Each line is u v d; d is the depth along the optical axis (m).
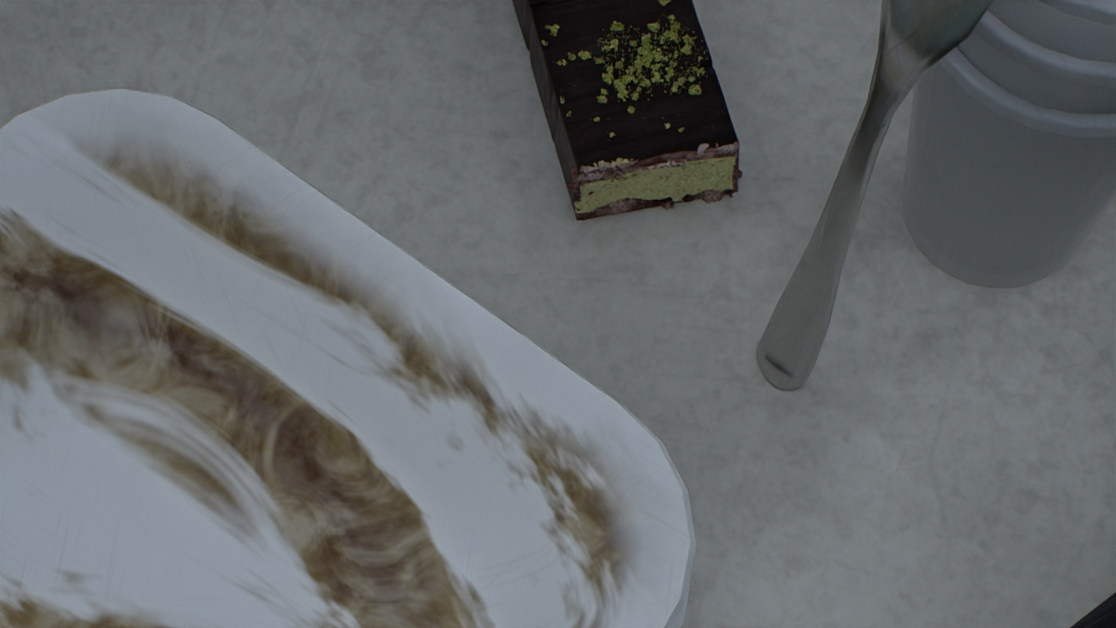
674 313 0.514
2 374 0.454
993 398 0.502
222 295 0.454
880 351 0.508
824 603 0.486
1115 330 0.508
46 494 0.451
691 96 0.511
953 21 0.391
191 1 0.551
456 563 0.442
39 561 0.446
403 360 0.434
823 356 0.508
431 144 0.533
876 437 0.500
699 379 0.507
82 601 0.442
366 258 0.431
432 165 0.531
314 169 0.532
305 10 0.549
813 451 0.499
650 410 0.505
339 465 0.451
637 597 0.403
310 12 0.548
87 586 0.443
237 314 0.454
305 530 0.446
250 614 0.440
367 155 0.533
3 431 0.455
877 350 0.508
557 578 0.424
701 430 0.502
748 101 0.534
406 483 0.445
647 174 0.511
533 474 0.427
